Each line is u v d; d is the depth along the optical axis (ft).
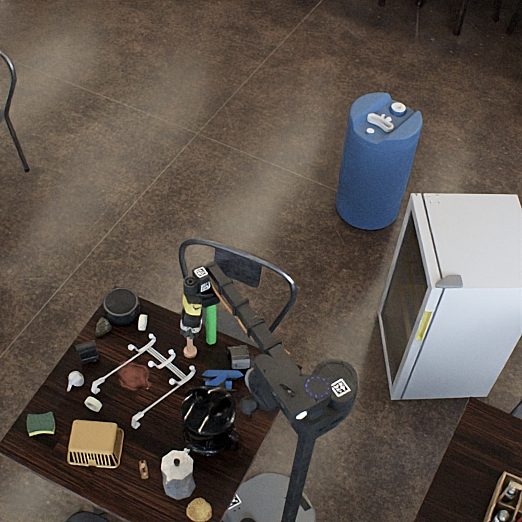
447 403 11.597
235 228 13.516
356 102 12.427
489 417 8.680
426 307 9.678
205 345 9.101
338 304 12.633
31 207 13.592
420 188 14.343
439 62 16.783
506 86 16.414
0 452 8.117
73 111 15.199
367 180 12.669
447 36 17.429
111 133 14.847
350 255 13.274
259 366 6.503
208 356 9.011
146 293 12.577
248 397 6.804
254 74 16.152
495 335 10.280
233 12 17.542
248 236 13.420
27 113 15.116
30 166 14.213
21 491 10.385
